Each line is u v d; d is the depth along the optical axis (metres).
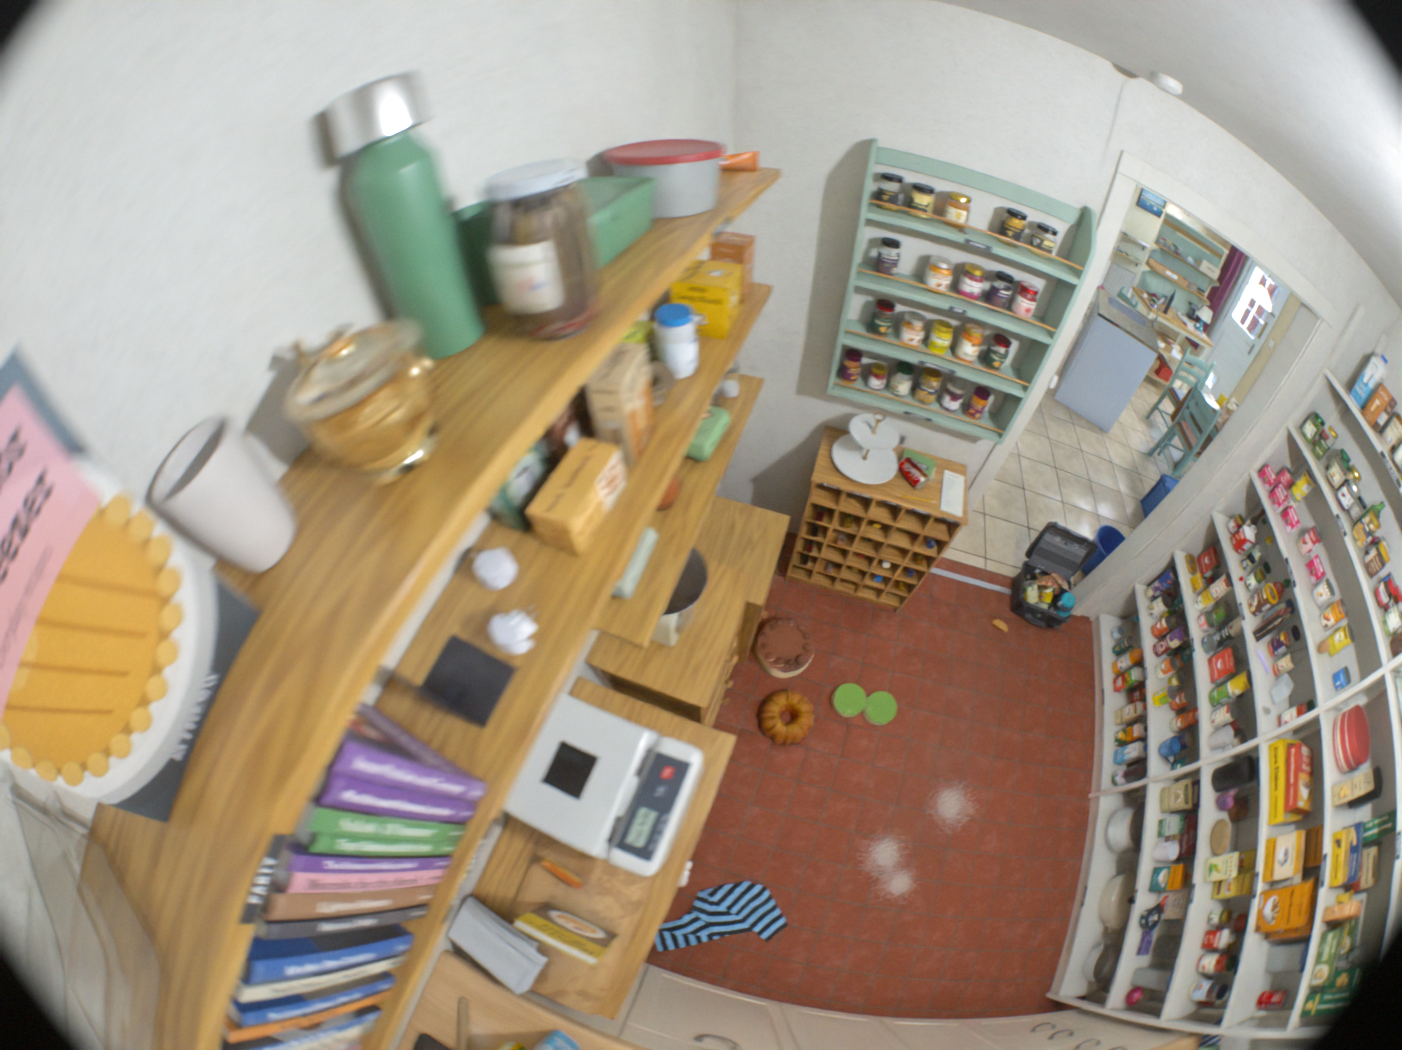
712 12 0.702
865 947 1.203
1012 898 1.212
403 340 0.260
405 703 0.476
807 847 1.508
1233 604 1.098
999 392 1.395
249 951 0.116
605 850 0.663
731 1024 0.783
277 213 0.227
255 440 0.279
